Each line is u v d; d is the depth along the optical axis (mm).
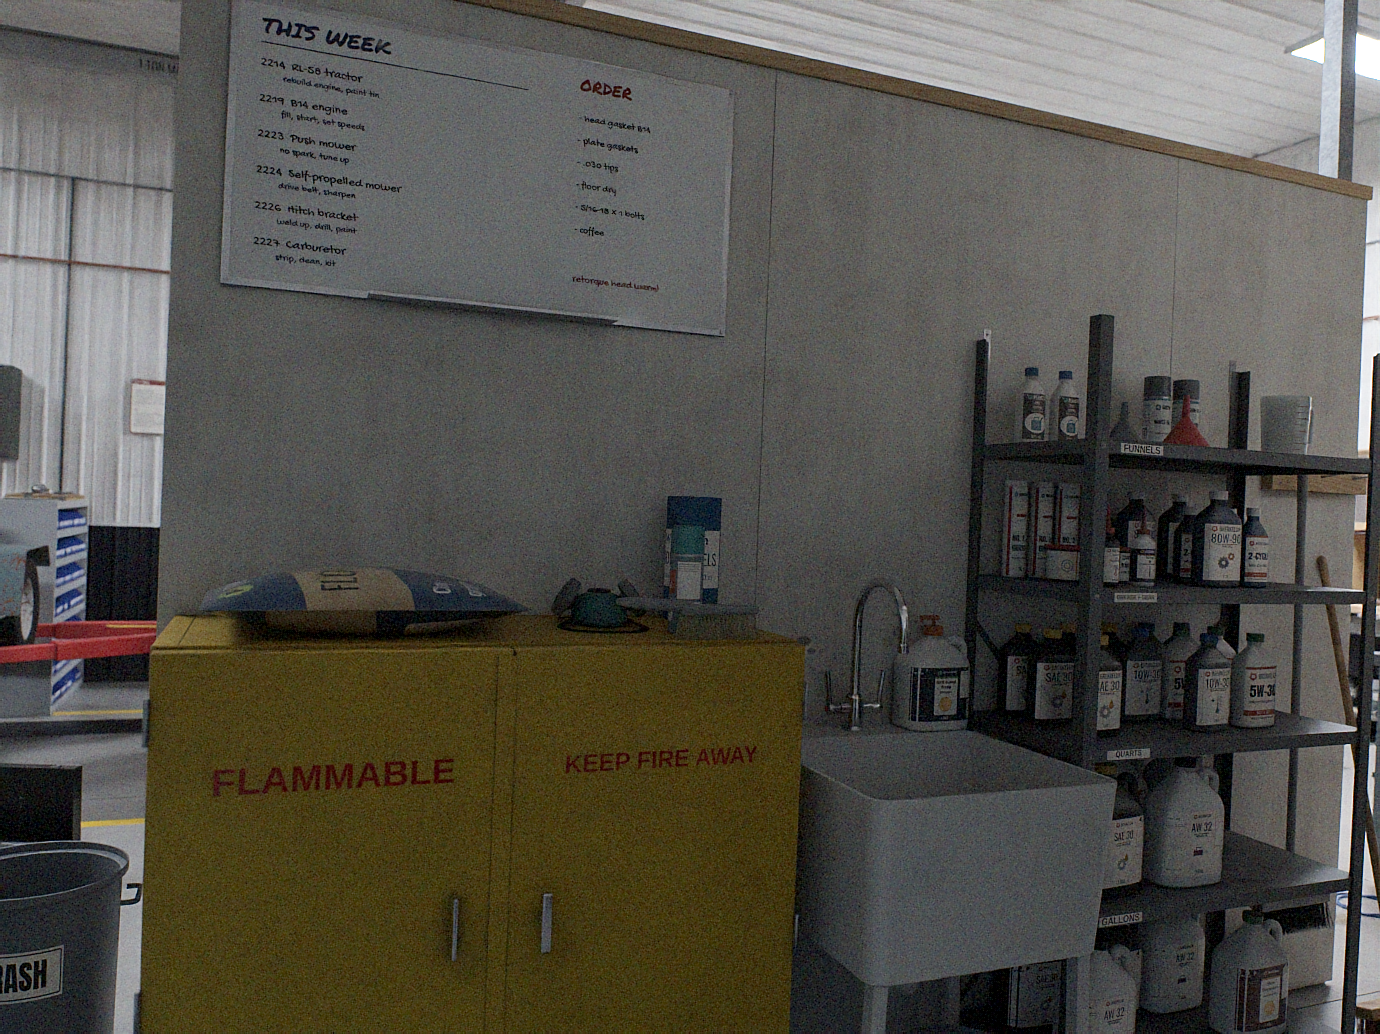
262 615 1609
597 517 2223
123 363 7112
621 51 2221
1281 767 3003
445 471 2103
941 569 2551
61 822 3483
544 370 2174
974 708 2596
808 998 2439
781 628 2392
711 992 1840
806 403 2403
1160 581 2596
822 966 2451
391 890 1632
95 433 7071
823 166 2407
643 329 2253
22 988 2006
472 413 2121
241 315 1956
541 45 2157
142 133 7139
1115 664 2335
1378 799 3996
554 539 2189
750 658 1855
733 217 2326
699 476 2308
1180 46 6352
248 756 1551
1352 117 3113
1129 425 2364
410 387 2074
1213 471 2858
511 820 1698
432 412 2091
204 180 1928
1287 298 2972
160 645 1543
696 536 1950
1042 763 2205
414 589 1724
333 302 2017
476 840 1680
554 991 1734
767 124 2352
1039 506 2556
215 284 1938
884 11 6086
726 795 1843
